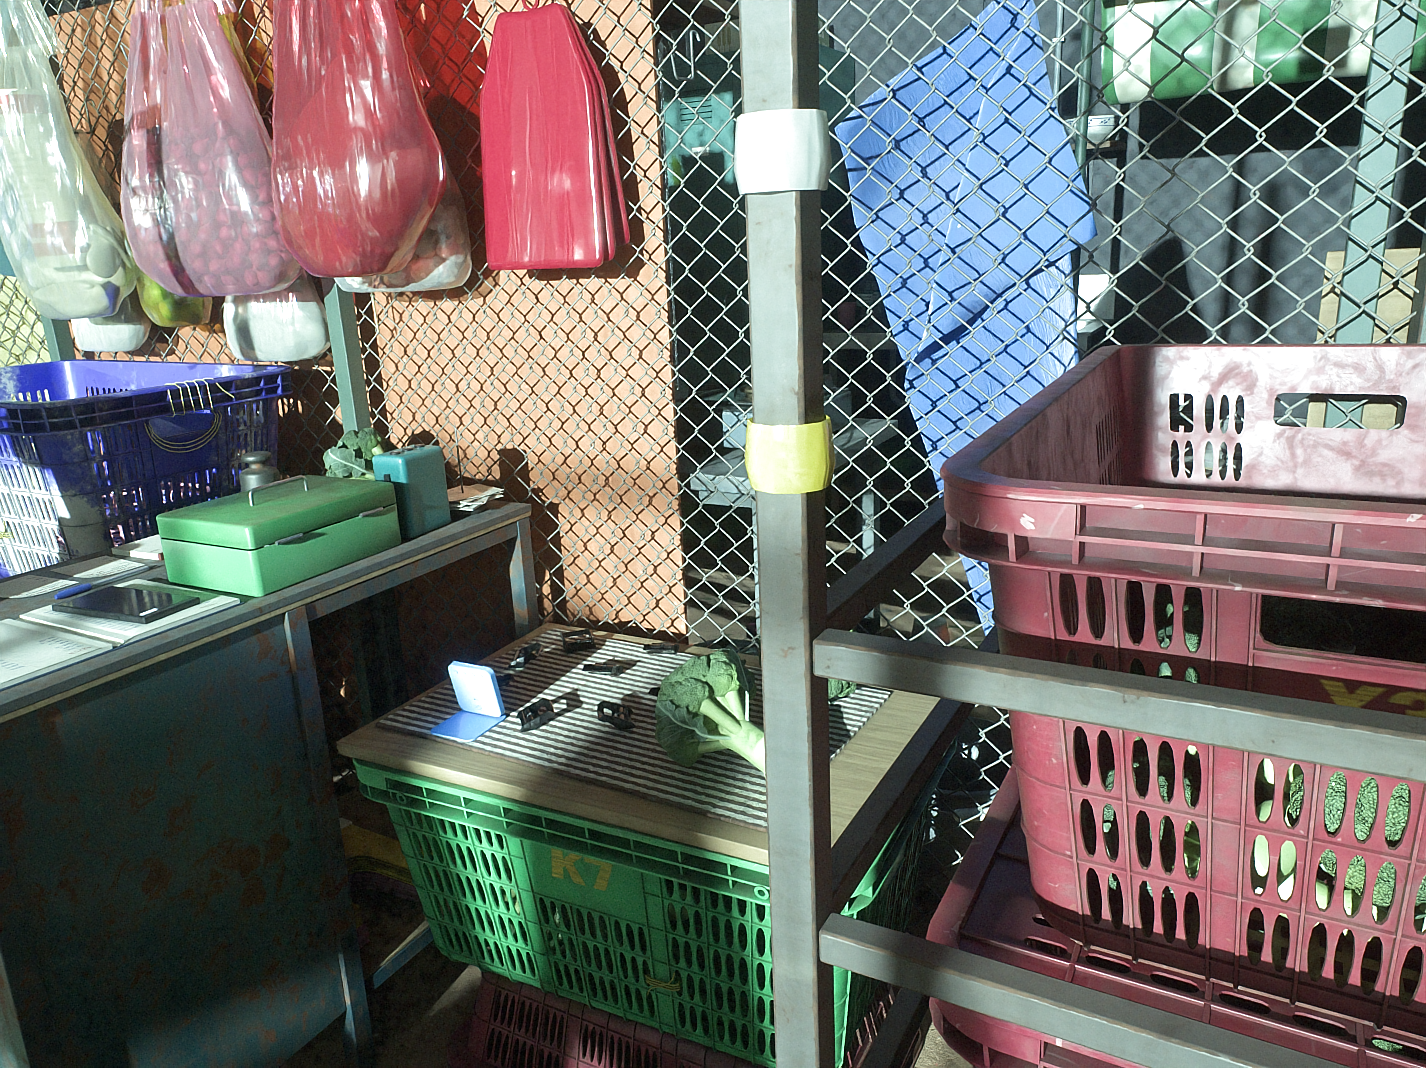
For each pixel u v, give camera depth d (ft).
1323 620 2.659
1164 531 1.781
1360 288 3.778
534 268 5.064
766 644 1.867
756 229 1.667
